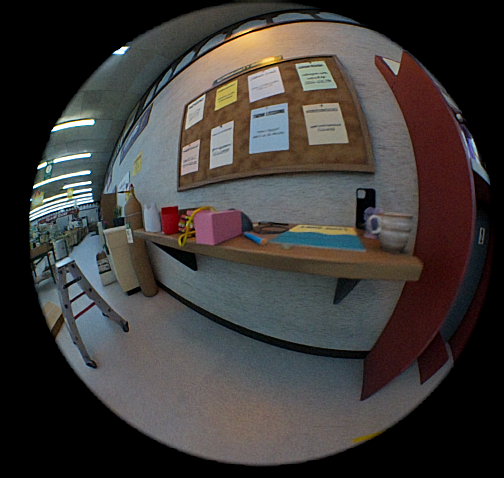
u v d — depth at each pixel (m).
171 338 0.825
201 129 0.755
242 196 0.739
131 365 0.407
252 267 0.798
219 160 0.734
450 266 0.146
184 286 1.207
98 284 1.202
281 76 0.466
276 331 0.827
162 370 0.501
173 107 0.892
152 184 1.184
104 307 0.566
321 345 0.701
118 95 0.808
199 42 0.528
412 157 0.331
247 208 0.739
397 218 0.188
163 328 0.910
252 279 0.816
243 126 0.632
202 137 0.762
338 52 0.259
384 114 0.334
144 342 0.683
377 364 0.369
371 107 0.354
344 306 0.605
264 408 0.363
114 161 2.493
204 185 0.843
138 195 1.434
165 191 1.070
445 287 0.149
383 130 0.369
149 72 0.762
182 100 0.825
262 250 0.286
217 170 0.754
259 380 0.570
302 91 0.458
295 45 0.338
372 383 0.289
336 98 0.404
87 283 0.455
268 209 0.691
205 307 1.121
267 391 0.486
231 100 0.621
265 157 0.622
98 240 4.398
